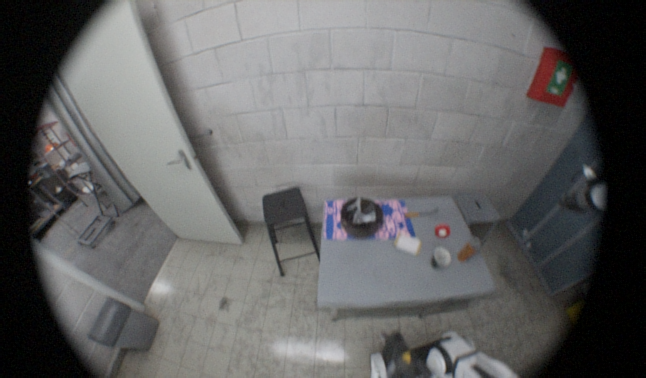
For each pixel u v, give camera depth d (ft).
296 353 3.453
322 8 2.203
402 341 1.563
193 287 4.641
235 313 4.144
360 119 3.519
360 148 3.982
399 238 2.546
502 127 3.134
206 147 4.193
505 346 2.771
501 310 3.394
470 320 3.437
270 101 3.371
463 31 2.110
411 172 4.302
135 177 3.923
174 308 4.142
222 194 5.327
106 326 2.406
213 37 2.500
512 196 4.488
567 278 2.723
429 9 2.010
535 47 1.894
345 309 4.137
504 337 2.920
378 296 2.175
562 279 2.861
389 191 4.791
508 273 4.043
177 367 3.044
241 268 5.105
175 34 2.385
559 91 2.034
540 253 3.703
